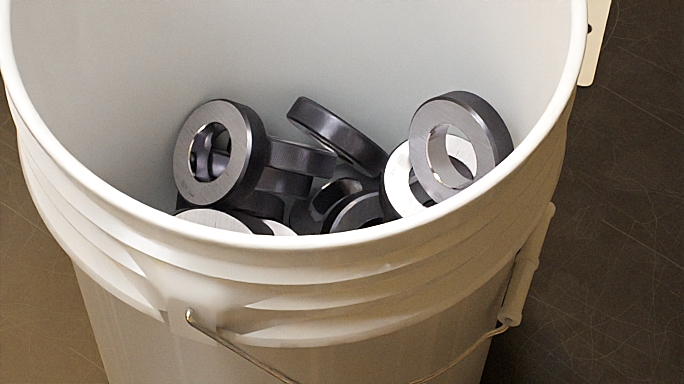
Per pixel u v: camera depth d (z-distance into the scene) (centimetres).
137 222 84.6
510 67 103.9
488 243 89.1
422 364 99.2
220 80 116.7
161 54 111.3
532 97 100.9
